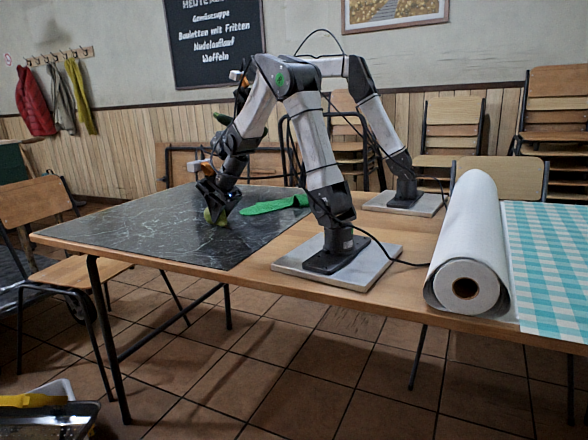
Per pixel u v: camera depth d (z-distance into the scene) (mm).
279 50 2871
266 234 977
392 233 941
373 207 1125
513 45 2216
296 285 707
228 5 2913
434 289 589
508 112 2341
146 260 872
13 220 1485
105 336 1172
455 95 2442
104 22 3542
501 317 571
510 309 590
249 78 3041
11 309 1597
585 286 641
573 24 2061
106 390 1413
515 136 2094
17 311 1630
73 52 3780
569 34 2083
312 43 2742
